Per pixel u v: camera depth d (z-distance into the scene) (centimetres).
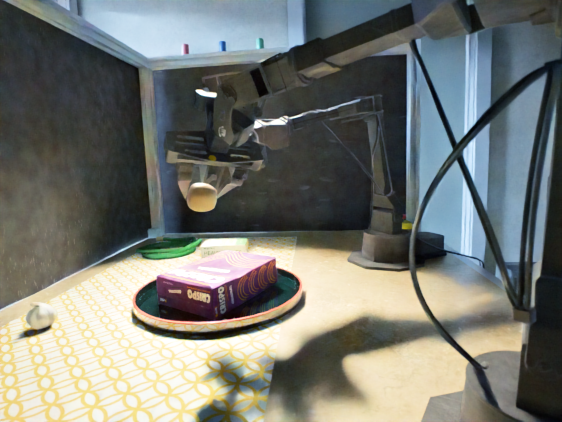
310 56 38.2
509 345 53.6
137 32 195.4
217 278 69.5
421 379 46.6
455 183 200.6
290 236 136.6
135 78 136.1
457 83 193.1
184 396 44.9
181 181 54.4
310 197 143.3
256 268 75.6
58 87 93.9
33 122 84.7
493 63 183.0
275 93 42.9
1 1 75.4
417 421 39.1
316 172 141.7
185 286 68.5
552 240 28.1
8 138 77.4
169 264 104.6
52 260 90.3
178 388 46.6
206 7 190.6
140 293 78.1
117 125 123.4
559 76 23.9
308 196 143.4
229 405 43.0
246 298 73.1
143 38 195.6
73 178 99.3
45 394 45.8
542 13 29.4
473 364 34.7
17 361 53.9
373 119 92.4
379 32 33.9
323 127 138.9
